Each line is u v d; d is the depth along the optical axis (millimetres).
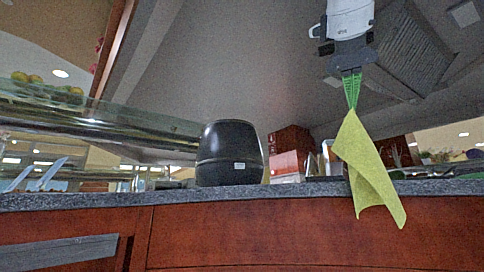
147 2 1211
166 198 677
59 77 4170
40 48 3503
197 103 3226
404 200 631
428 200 626
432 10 1930
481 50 2446
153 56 2275
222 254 636
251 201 673
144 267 645
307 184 643
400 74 2146
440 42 2213
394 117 3457
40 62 3794
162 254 655
